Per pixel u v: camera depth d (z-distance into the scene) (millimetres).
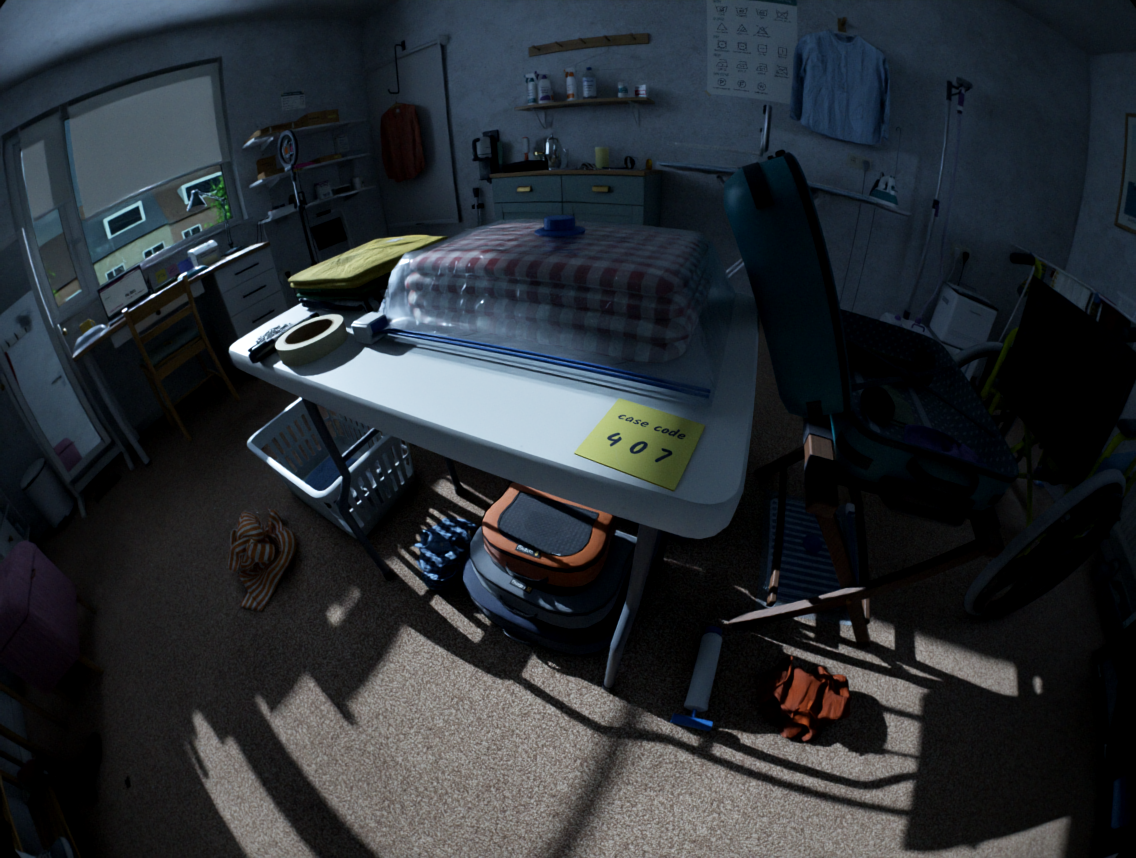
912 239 1506
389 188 2788
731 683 698
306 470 1247
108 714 370
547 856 426
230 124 1445
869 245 1672
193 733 474
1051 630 467
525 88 1941
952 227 1320
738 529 1035
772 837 398
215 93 1232
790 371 457
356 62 2033
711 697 680
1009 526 830
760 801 471
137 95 745
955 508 411
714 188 1925
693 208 2054
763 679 667
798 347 430
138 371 1443
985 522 397
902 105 1097
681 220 2131
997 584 491
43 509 733
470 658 781
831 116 1298
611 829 470
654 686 717
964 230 1282
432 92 2113
